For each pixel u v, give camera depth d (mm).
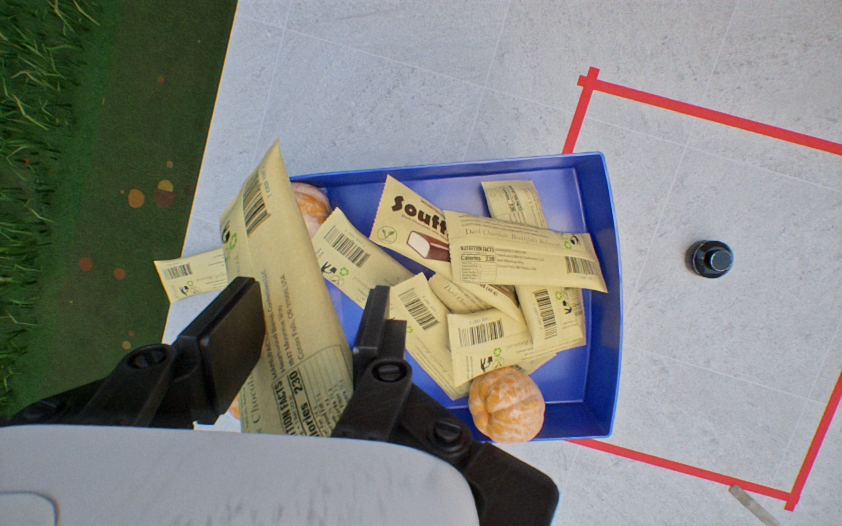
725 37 510
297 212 179
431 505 65
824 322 542
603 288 362
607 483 577
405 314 336
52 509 58
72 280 1316
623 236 540
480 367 340
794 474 565
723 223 534
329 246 355
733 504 573
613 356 359
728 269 516
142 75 1239
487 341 341
